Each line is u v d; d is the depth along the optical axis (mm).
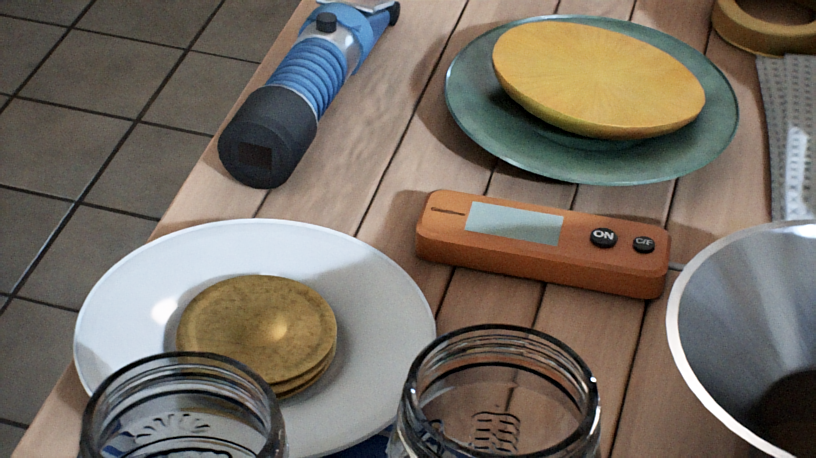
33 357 1891
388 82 801
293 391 610
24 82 2345
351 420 593
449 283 687
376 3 816
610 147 752
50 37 2441
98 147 2224
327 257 671
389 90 795
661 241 684
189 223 707
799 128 771
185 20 2493
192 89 2344
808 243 610
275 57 815
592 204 729
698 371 554
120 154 2213
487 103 766
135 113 2291
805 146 759
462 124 746
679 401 632
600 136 739
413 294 651
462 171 745
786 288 608
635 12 864
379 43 829
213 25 2484
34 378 1864
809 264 610
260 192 727
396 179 738
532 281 685
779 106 789
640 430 619
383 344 631
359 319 645
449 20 849
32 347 1904
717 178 749
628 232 688
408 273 686
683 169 725
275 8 2530
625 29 818
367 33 792
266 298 642
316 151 753
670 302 573
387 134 766
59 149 2217
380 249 698
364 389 610
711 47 839
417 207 722
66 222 2094
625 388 639
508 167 749
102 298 640
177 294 652
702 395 536
